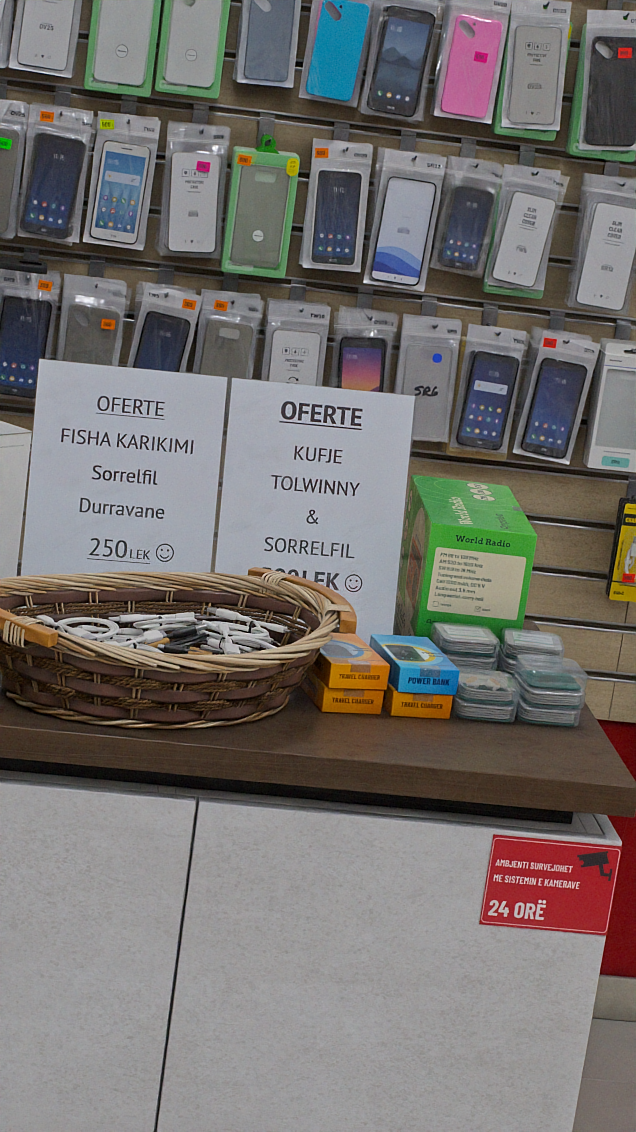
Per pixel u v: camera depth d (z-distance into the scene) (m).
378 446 2.869
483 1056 2.643
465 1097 2.653
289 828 2.558
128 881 2.557
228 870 2.564
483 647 2.806
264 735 2.566
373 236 4.004
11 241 4.042
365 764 2.531
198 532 2.834
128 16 3.877
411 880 2.585
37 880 2.548
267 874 2.569
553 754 2.632
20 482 2.763
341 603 2.689
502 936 2.610
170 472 2.823
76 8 3.880
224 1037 2.611
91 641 2.467
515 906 2.601
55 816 2.532
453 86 3.953
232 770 2.520
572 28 4.036
